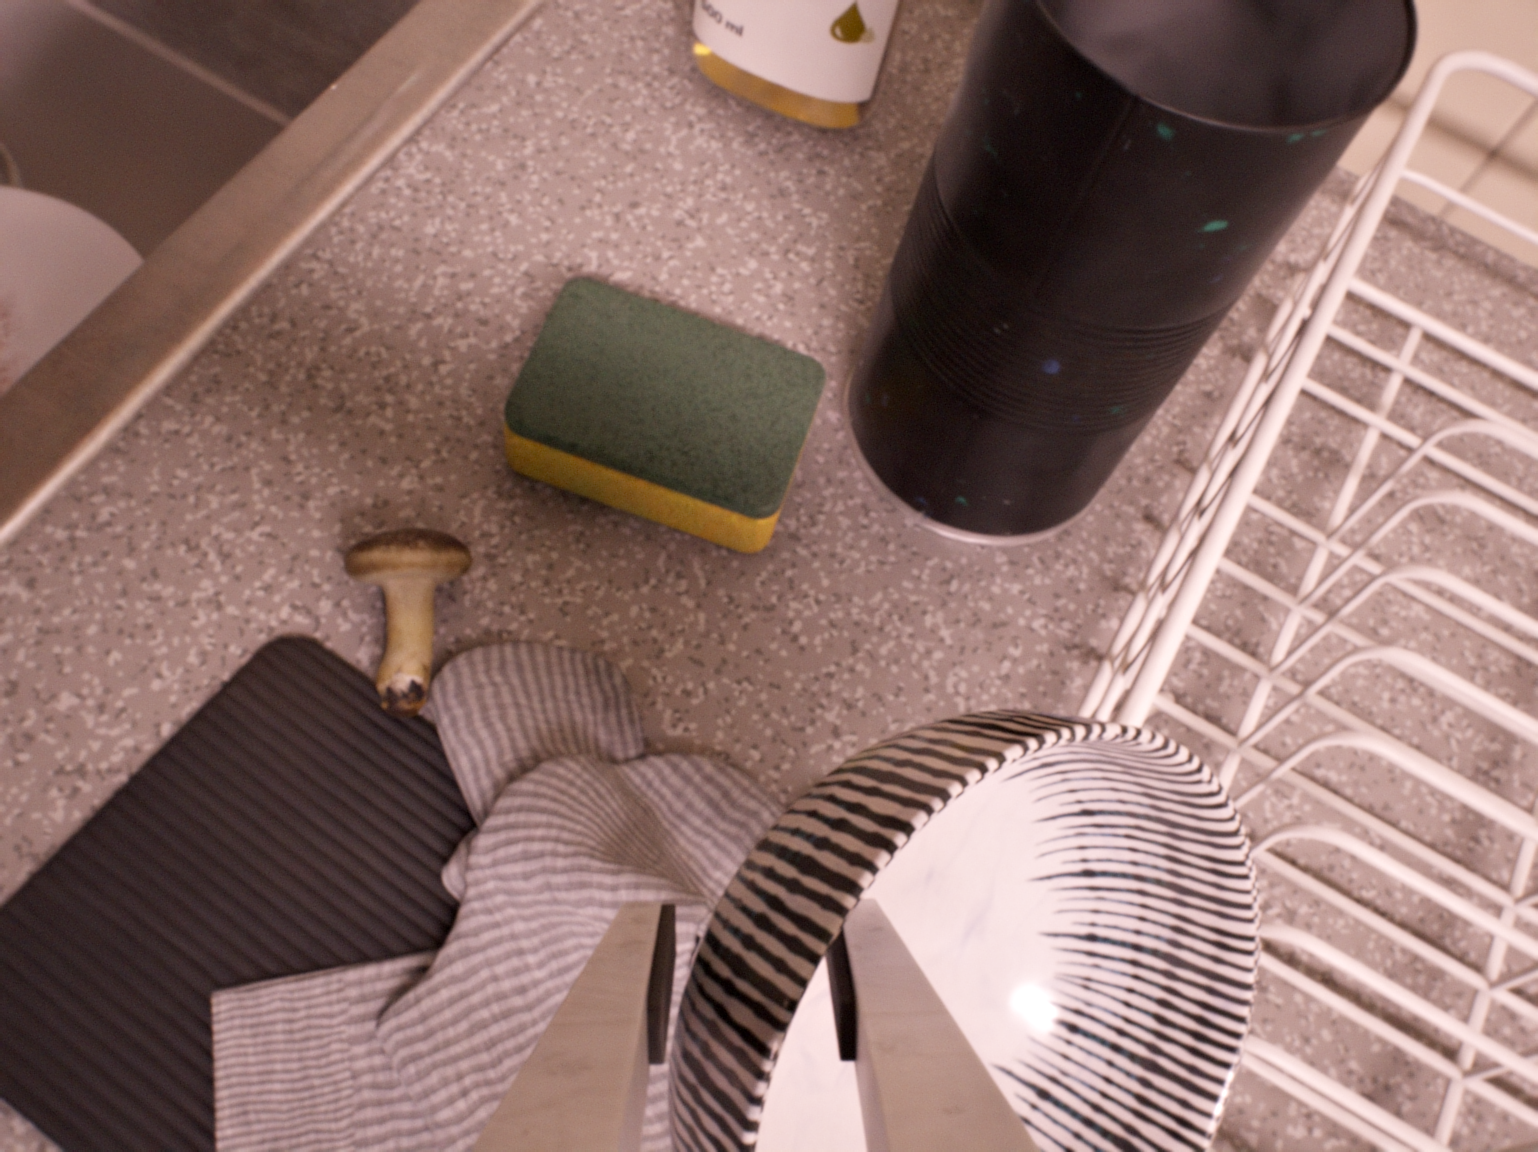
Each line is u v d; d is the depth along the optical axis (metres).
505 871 0.377
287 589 0.448
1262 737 0.477
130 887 0.398
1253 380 0.512
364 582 0.453
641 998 0.166
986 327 0.400
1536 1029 0.446
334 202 0.512
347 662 0.440
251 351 0.483
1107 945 0.249
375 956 0.400
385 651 0.444
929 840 0.236
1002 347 0.402
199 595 0.442
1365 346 0.529
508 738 0.411
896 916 0.235
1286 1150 0.418
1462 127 0.562
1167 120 0.318
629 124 0.553
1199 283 0.368
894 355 0.447
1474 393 0.558
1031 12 0.327
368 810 0.417
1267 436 0.374
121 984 0.387
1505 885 0.467
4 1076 0.373
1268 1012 0.436
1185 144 0.322
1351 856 0.463
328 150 0.522
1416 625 0.506
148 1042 0.381
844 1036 0.170
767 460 0.457
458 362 0.494
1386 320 0.568
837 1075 0.235
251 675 0.430
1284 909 0.451
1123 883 0.244
